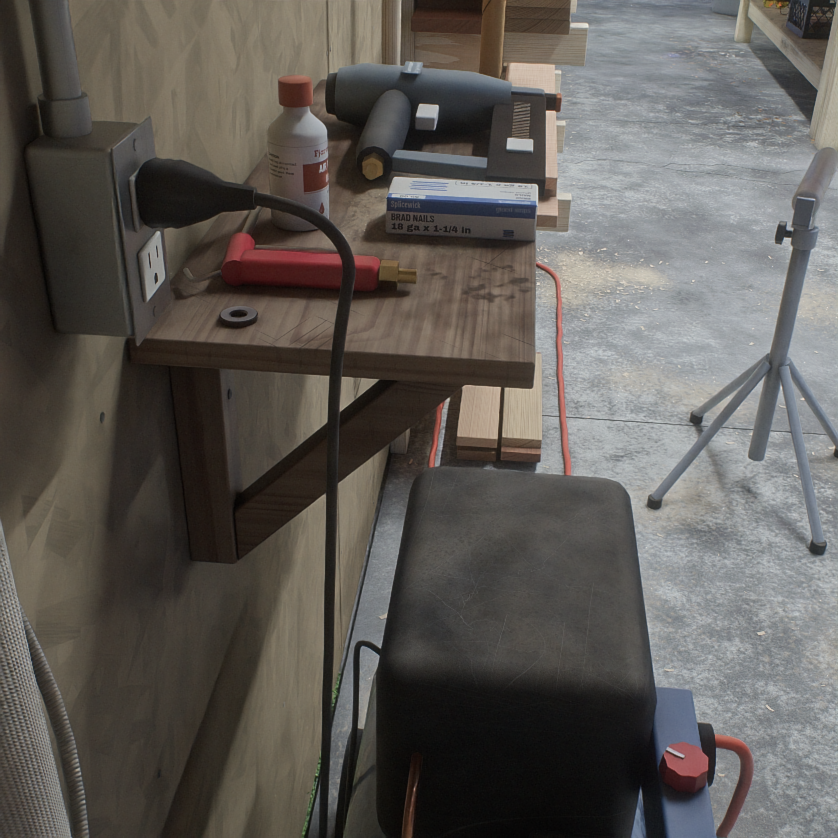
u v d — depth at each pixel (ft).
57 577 1.929
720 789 5.358
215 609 3.086
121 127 1.765
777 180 13.881
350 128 3.562
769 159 14.676
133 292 1.775
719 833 4.102
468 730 2.913
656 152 14.841
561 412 8.493
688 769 2.768
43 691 1.390
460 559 3.281
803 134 15.803
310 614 4.801
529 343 2.208
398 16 4.894
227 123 2.861
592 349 9.554
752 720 5.763
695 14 24.220
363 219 2.816
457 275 2.508
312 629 4.887
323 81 4.118
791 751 5.582
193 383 2.505
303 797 4.958
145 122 1.778
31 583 1.820
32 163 1.676
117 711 2.300
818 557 7.013
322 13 4.110
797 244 6.784
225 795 3.372
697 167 14.287
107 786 2.270
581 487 3.636
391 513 7.329
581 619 3.056
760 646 6.266
